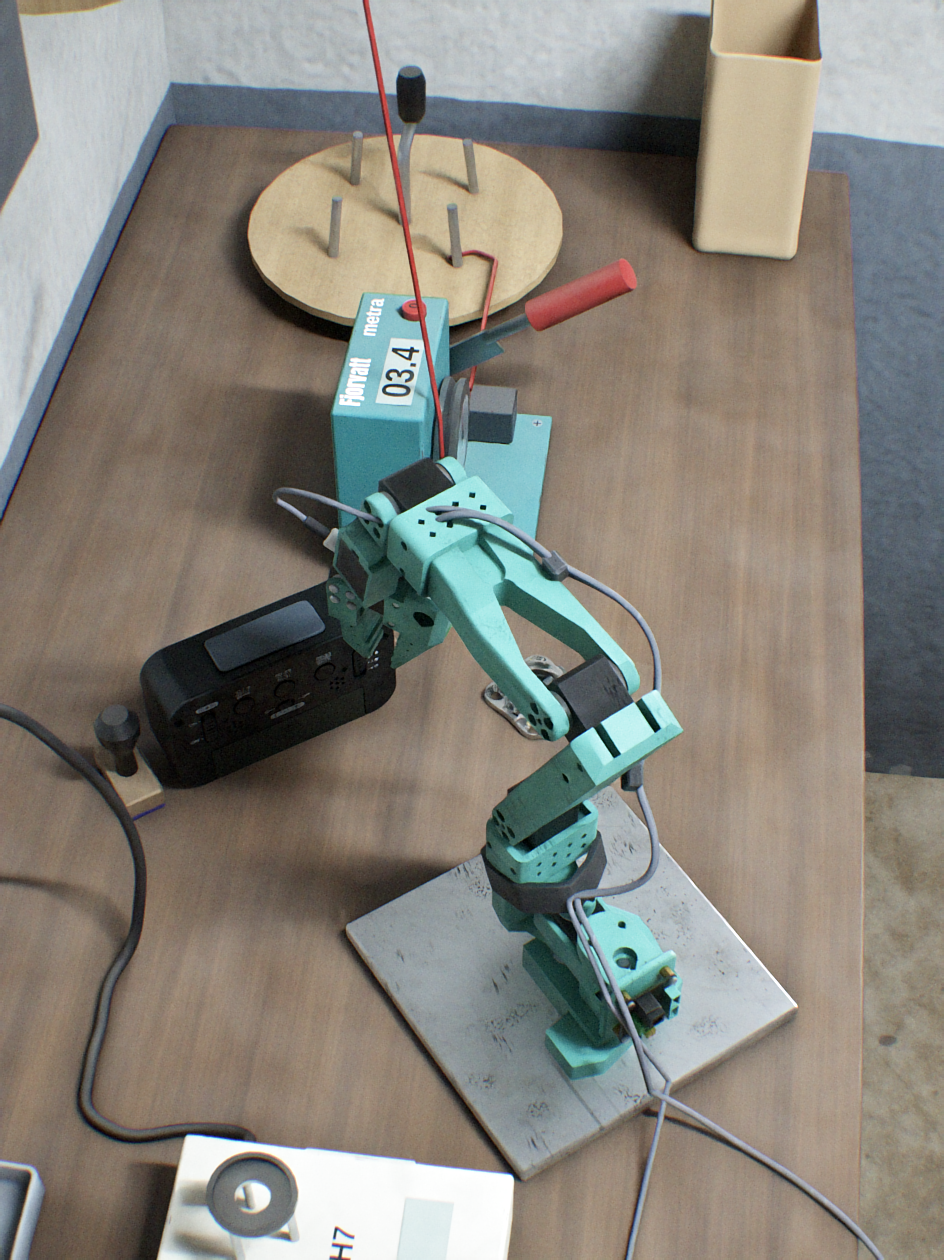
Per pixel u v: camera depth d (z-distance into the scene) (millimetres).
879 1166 1895
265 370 1394
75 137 1373
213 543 1277
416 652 1022
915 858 2154
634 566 1262
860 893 1089
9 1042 1022
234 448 1339
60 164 1346
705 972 1042
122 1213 955
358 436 1155
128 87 1493
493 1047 1011
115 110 1466
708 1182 968
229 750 1131
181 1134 982
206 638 1111
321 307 1393
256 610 1125
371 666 1146
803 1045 1023
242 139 1598
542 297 1245
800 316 1437
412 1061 1018
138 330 1427
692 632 1224
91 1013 1036
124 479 1318
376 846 1113
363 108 1619
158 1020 1034
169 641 1219
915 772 2227
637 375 1390
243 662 1096
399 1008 1035
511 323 1262
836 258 1487
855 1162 974
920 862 2150
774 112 1379
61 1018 1033
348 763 1154
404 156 1412
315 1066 1016
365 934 1059
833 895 1088
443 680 1197
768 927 1074
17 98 453
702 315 1437
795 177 1420
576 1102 988
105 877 1097
